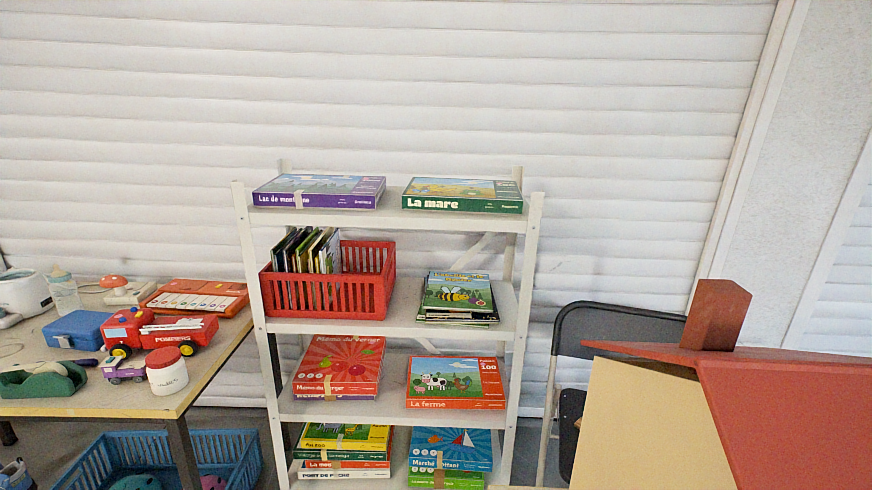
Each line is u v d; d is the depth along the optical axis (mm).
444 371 1502
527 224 1091
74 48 1397
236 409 1964
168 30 1367
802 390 317
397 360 1623
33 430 1844
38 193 1591
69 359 1128
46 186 1577
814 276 1594
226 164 1536
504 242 1615
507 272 1517
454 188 1215
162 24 1362
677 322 1338
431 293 1325
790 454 291
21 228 1645
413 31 1350
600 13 1316
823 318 1707
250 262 1153
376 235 1618
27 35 1392
